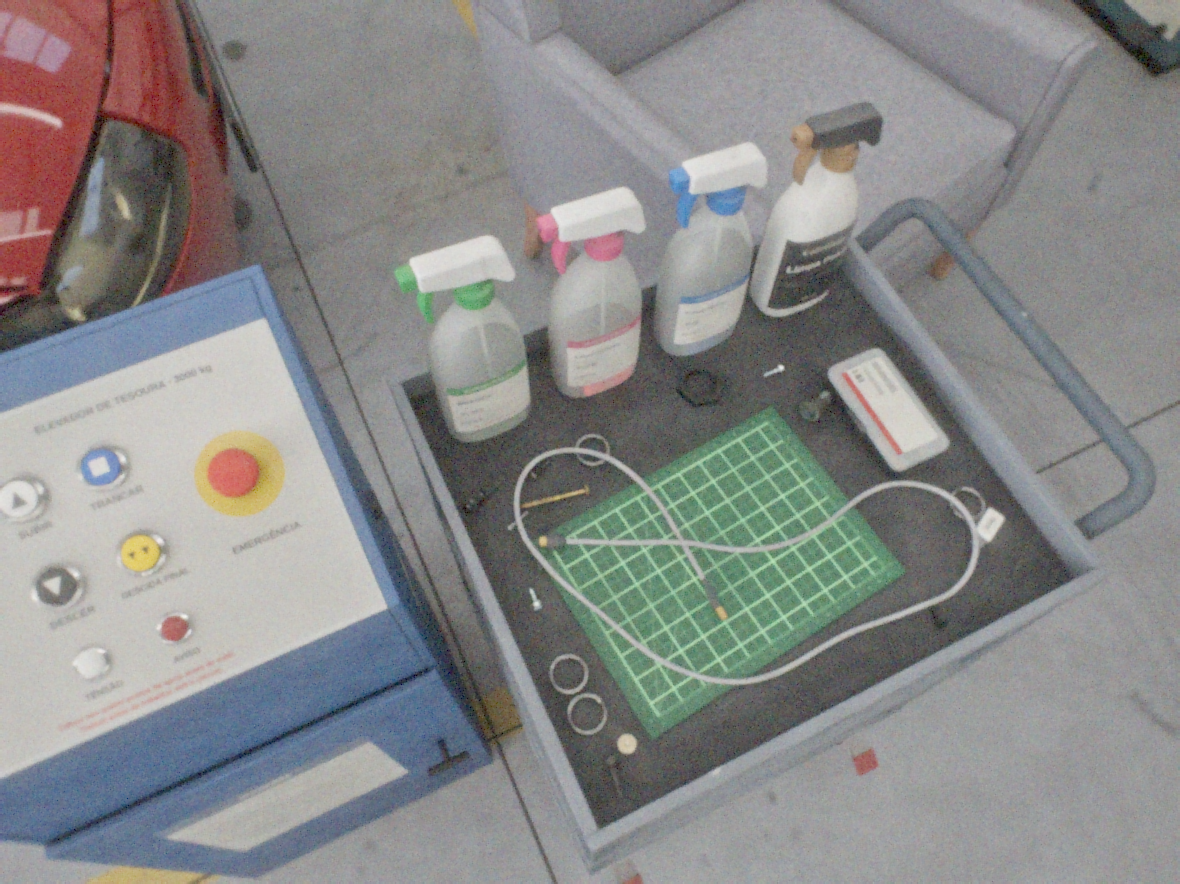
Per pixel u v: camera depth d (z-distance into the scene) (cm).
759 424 96.1
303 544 76.1
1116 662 169.6
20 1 135.0
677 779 79.6
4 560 71.3
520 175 181.7
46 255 120.1
